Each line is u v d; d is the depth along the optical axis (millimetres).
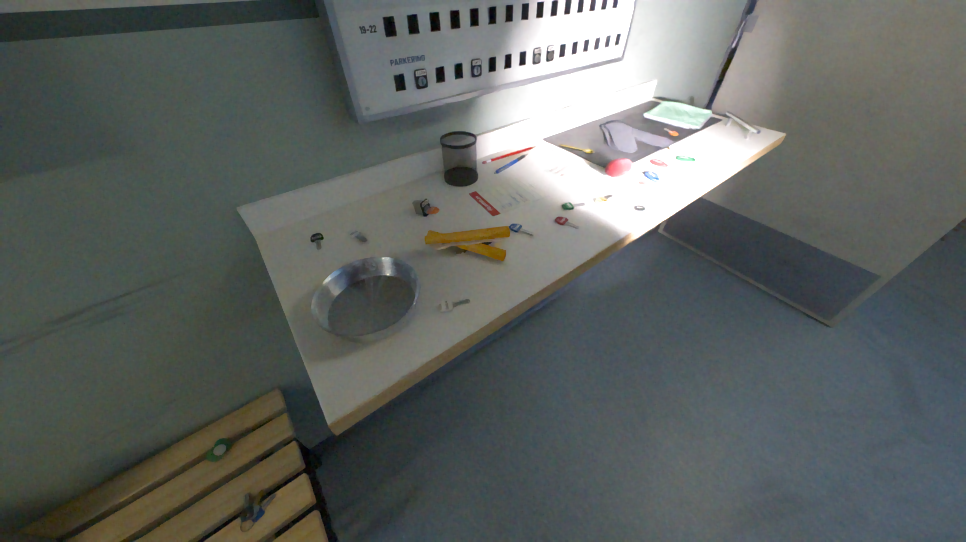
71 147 444
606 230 635
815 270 1494
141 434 722
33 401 571
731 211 1678
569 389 1330
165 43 444
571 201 711
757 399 1297
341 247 603
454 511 1041
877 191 1242
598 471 1119
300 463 736
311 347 449
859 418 1243
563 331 1536
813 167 1359
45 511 686
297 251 596
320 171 654
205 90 492
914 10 1028
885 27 1082
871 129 1193
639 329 1541
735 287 1732
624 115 1085
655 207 692
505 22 678
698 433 1206
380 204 708
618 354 1446
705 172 801
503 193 734
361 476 1114
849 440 1188
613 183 766
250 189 596
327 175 666
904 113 1120
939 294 1688
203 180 548
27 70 392
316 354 441
